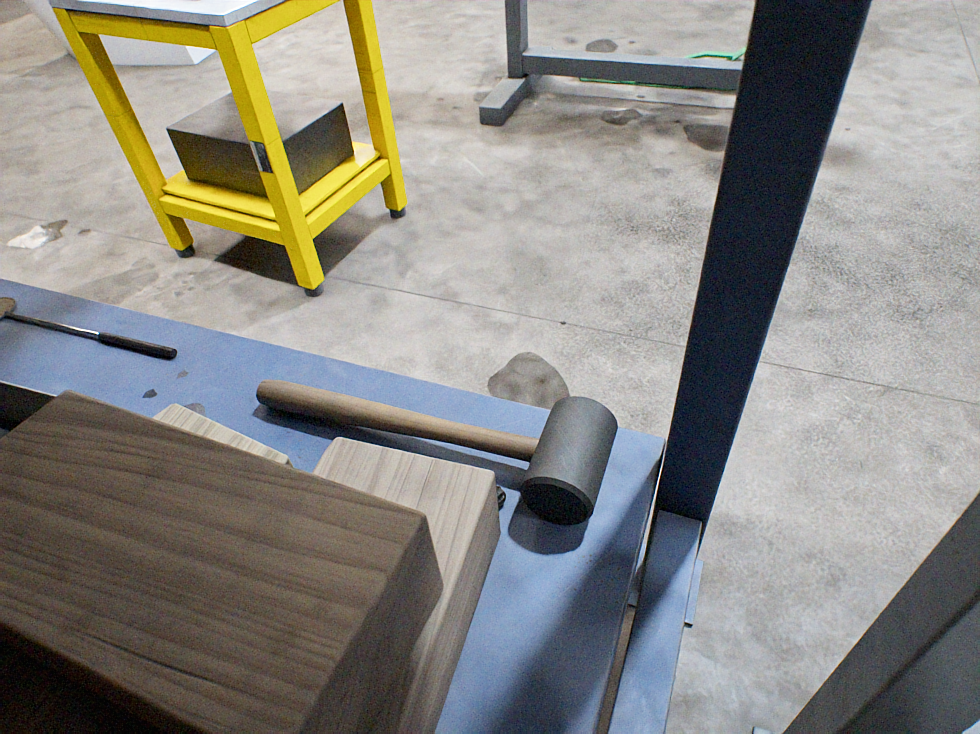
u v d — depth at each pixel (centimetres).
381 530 35.3
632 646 51.3
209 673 30.4
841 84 31.2
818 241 118.6
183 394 69.7
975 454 83.3
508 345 104.0
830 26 29.8
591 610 49.7
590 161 146.2
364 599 32.5
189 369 72.5
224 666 30.6
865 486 81.0
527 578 51.9
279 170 99.5
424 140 159.6
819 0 29.3
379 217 134.9
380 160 123.9
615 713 47.9
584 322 106.8
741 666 66.7
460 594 44.5
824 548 75.4
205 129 111.8
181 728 29.8
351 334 108.6
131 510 37.4
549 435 55.2
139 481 38.8
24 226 142.1
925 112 152.5
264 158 97.7
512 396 95.8
